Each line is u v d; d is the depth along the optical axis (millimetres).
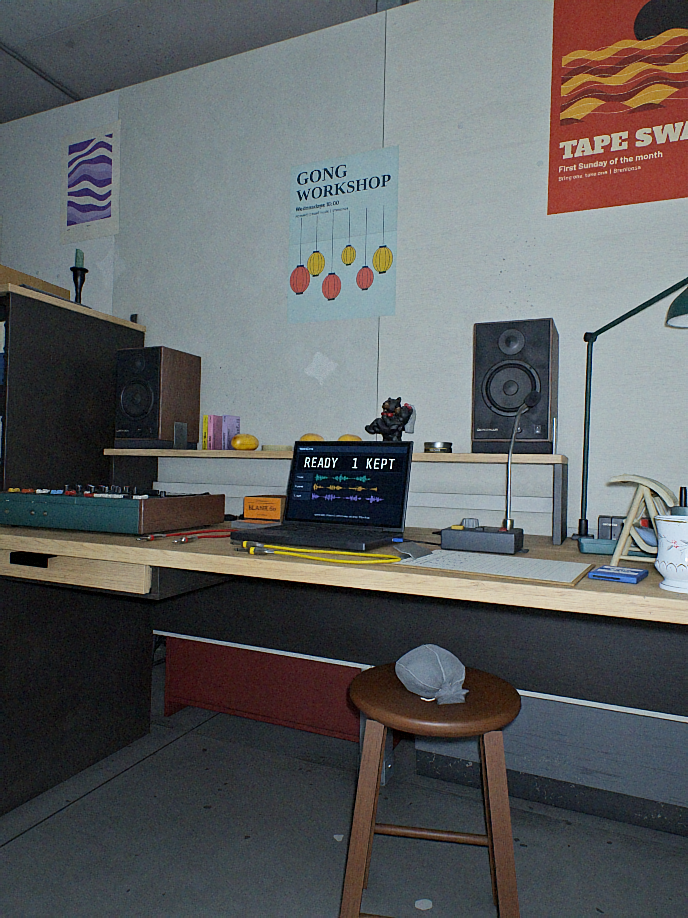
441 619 1666
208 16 2204
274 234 1952
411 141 1775
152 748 1974
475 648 1627
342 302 1843
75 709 1792
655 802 1589
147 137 2174
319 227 1881
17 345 1690
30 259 2396
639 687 1468
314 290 1882
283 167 1946
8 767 1594
